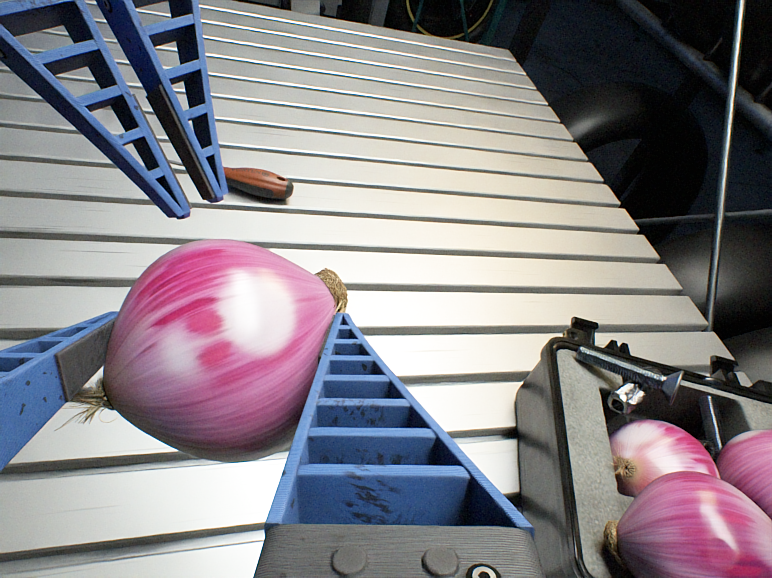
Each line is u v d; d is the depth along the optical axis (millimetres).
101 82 140
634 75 3576
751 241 918
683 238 969
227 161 523
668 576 232
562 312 494
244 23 740
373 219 518
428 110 700
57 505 286
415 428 93
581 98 1263
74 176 457
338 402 102
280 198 496
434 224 537
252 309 140
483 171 638
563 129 764
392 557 63
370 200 537
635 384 343
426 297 463
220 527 299
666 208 1487
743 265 894
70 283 391
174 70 142
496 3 2412
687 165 1371
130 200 459
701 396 382
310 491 81
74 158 472
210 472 317
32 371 121
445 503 81
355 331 143
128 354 140
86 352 140
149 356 136
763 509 292
